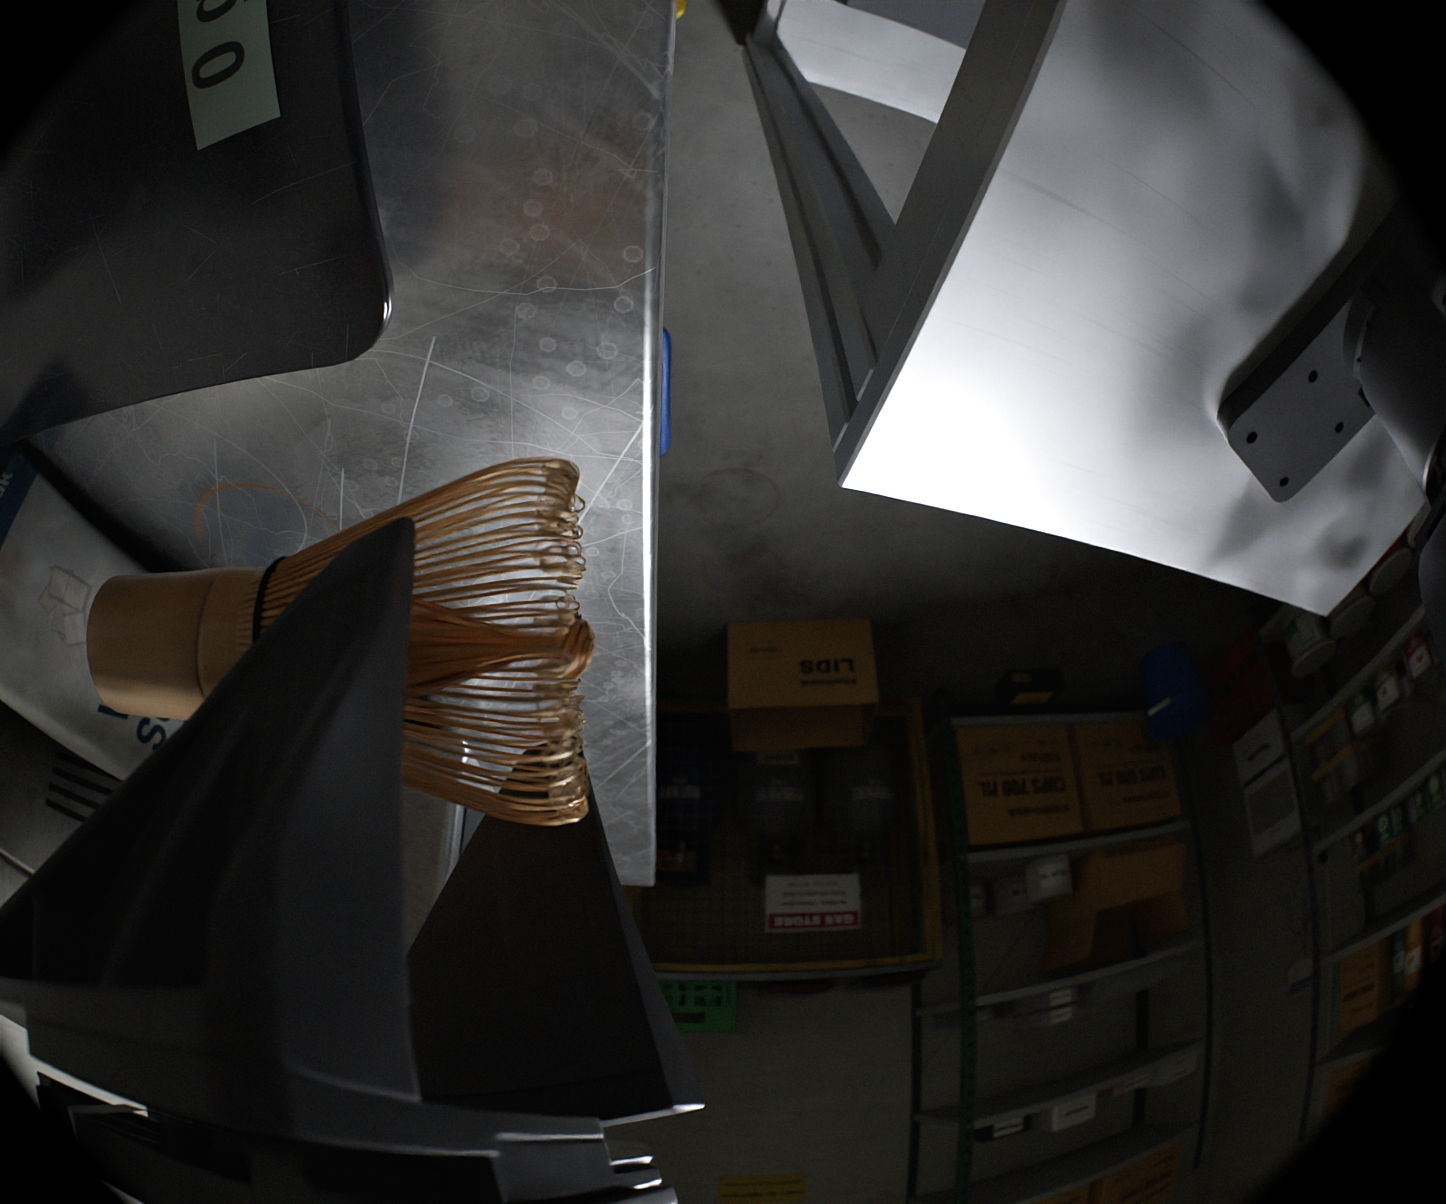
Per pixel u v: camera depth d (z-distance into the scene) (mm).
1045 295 165
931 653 1963
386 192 133
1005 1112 1372
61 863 54
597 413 194
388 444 202
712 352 1174
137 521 226
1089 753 2048
